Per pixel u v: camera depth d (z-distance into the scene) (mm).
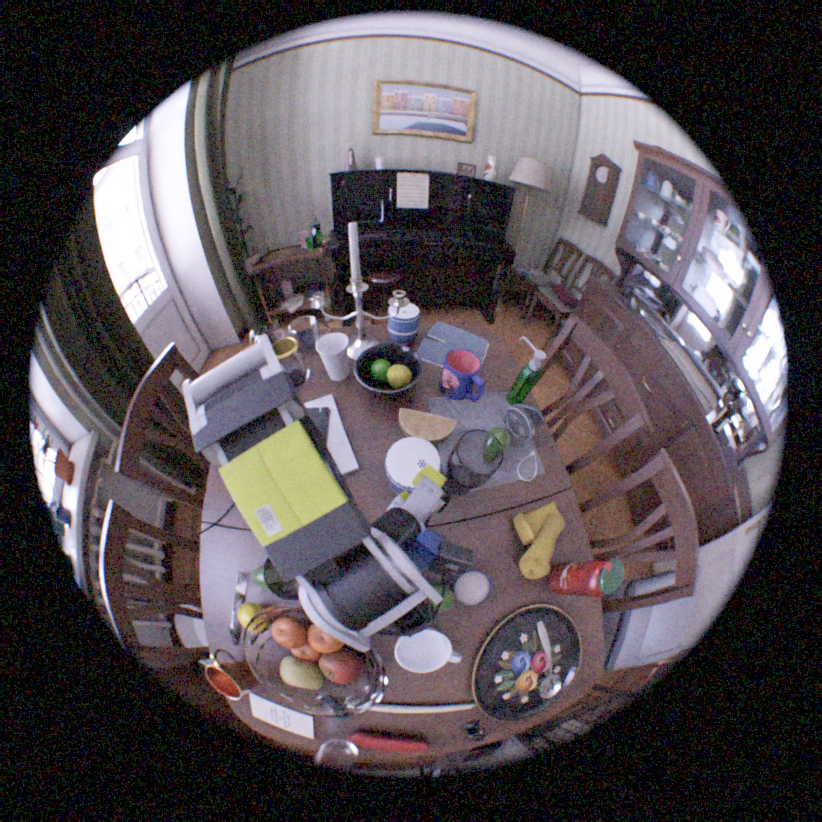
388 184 1239
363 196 1290
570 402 633
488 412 585
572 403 625
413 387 626
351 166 1202
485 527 410
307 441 135
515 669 195
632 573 714
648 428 899
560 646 210
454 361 613
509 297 2572
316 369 651
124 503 455
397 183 1228
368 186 1231
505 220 1514
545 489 457
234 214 1315
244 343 1852
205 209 930
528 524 379
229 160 856
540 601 297
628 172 625
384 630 131
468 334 779
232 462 116
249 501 111
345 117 881
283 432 133
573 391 623
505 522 415
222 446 117
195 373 542
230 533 350
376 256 1498
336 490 132
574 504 428
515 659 213
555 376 1761
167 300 1067
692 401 567
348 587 110
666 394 759
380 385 620
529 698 124
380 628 124
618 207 951
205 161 548
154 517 664
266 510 113
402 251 1494
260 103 484
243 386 133
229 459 117
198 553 760
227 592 263
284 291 1913
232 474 113
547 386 1681
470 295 2123
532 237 1943
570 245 1689
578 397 603
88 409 268
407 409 547
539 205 1631
